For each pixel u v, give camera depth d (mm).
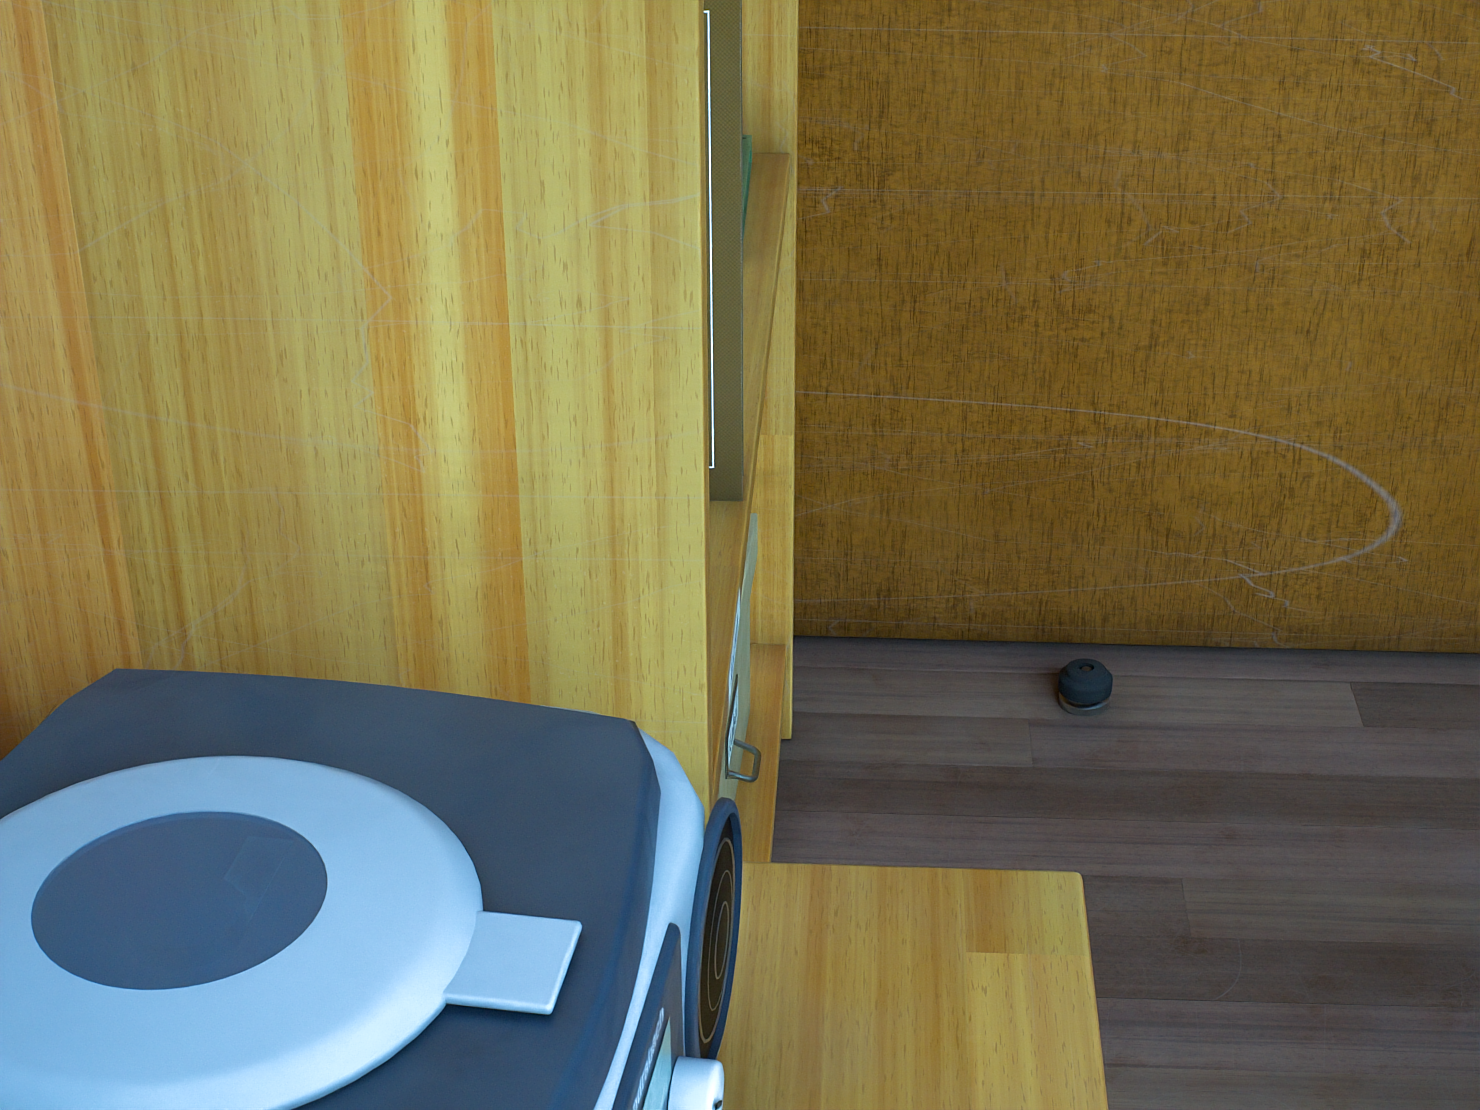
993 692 1761
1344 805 1630
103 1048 489
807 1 1568
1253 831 1604
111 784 575
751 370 1187
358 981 509
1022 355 1690
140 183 674
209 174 671
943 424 1721
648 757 607
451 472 716
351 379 702
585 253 678
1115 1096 1370
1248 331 1671
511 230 675
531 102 656
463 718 620
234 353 700
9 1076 484
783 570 1631
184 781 576
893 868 754
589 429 706
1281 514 1743
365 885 538
